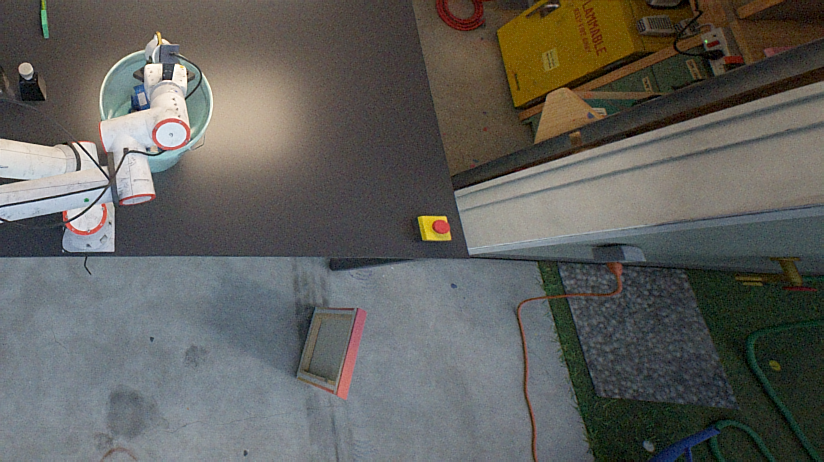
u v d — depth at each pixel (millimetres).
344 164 1581
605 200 1409
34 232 1504
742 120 1134
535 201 1618
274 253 1492
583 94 1690
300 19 1744
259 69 1683
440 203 1546
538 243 1670
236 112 1633
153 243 1497
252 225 1517
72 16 1740
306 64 1690
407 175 1572
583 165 1456
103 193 923
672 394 2155
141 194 990
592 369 2176
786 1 1630
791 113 1066
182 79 1147
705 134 1192
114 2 1760
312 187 1556
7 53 1692
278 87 1662
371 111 1638
